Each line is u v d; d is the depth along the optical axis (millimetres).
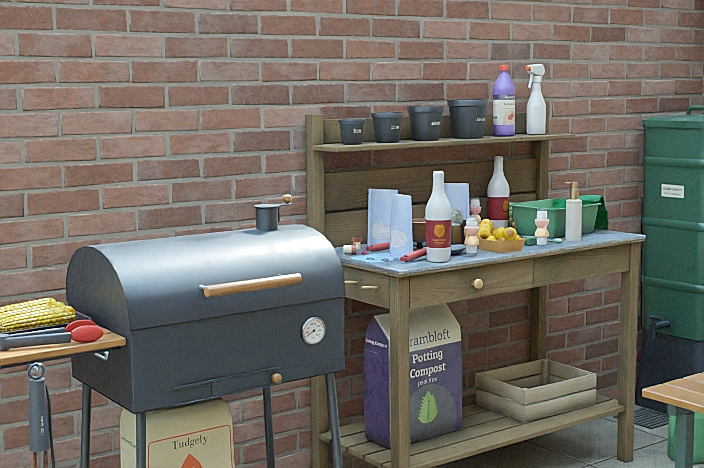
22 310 2464
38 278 2977
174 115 3173
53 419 3050
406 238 3287
